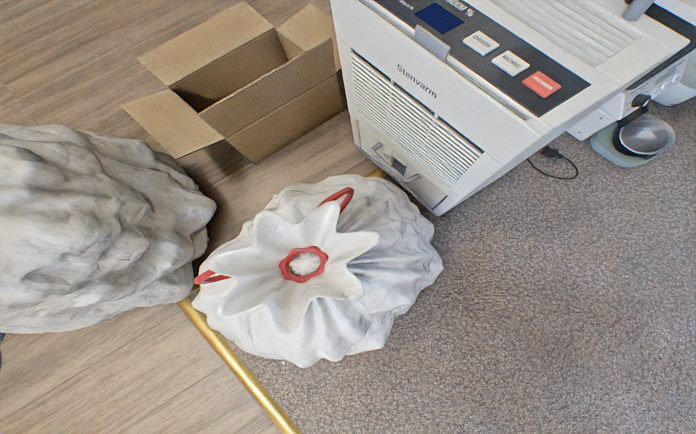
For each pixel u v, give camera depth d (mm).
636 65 266
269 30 668
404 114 399
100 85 835
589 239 677
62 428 616
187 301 670
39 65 861
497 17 285
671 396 591
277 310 259
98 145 531
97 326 666
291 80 562
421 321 644
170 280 593
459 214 702
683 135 733
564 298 646
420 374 618
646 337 620
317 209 276
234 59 678
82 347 656
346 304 344
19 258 362
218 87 717
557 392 600
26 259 366
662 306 635
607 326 628
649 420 582
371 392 612
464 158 370
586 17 286
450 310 648
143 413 618
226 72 695
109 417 618
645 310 634
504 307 646
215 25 661
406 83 340
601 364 610
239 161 759
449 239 688
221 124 553
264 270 286
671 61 570
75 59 862
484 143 318
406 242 398
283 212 392
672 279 648
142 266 521
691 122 742
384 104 425
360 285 257
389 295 351
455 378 613
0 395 637
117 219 440
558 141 741
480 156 344
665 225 678
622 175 713
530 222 691
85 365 646
